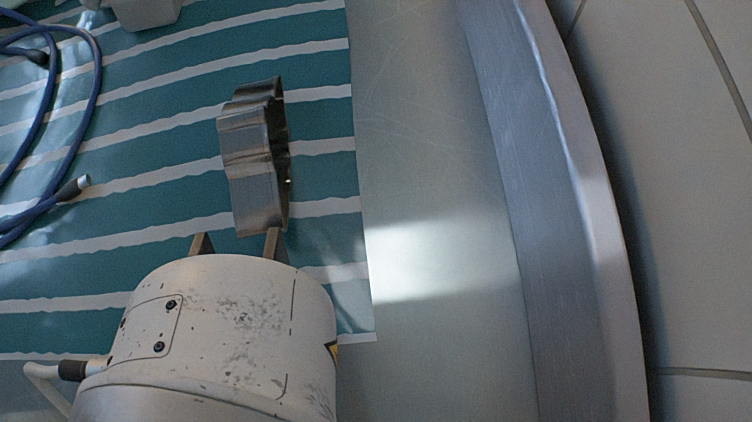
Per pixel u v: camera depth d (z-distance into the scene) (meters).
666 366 0.131
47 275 0.238
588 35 0.160
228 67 0.270
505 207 0.237
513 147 0.209
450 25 0.272
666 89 0.116
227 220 0.241
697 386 0.112
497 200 0.238
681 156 0.115
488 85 0.235
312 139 0.252
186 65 0.273
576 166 0.147
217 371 0.098
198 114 0.262
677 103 0.112
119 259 0.239
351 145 0.250
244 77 0.267
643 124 0.135
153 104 0.267
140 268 0.236
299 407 0.096
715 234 0.102
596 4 0.147
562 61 0.159
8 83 0.287
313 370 0.112
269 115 0.251
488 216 0.236
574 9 0.166
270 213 0.210
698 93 0.101
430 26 0.272
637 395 0.124
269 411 0.088
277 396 0.096
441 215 0.237
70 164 0.259
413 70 0.263
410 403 0.212
